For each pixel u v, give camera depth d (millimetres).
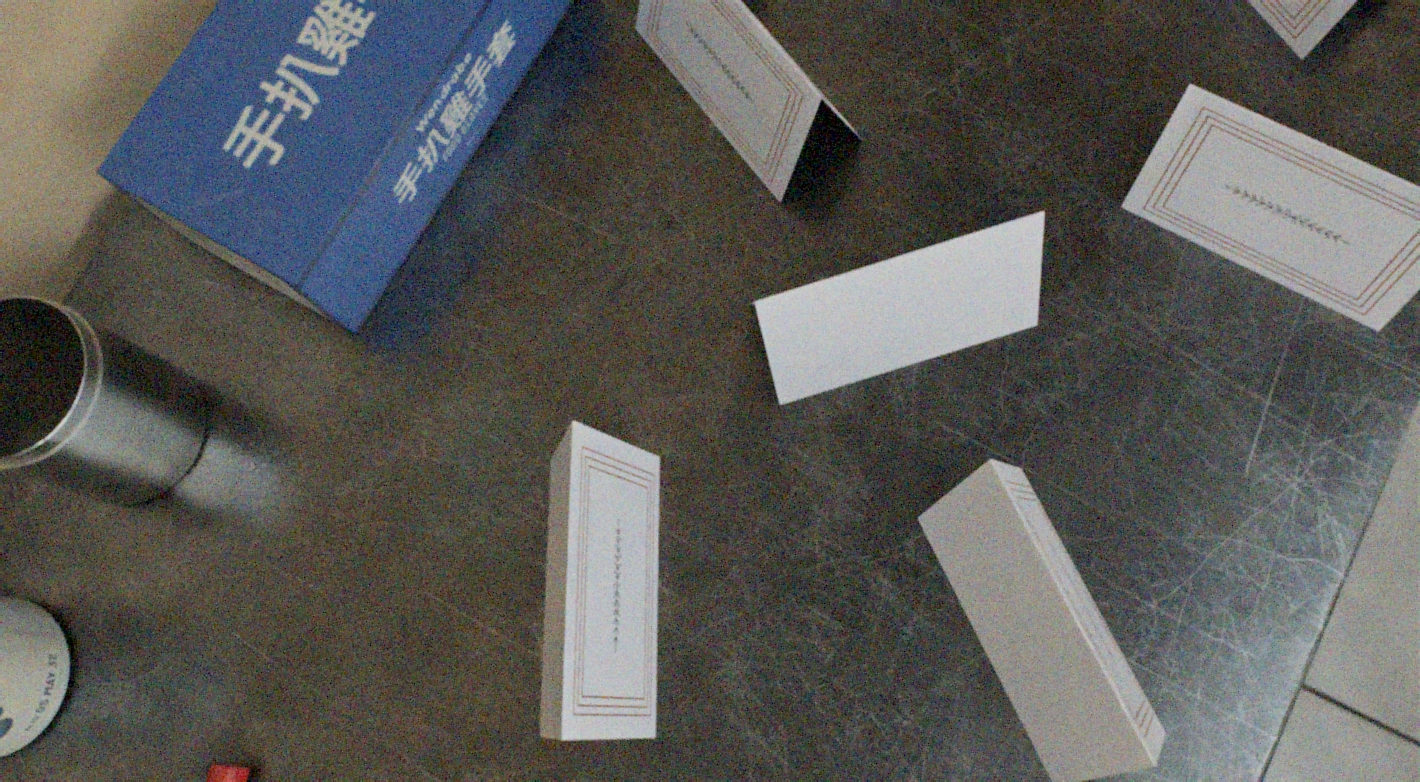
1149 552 514
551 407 561
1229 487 517
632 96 600
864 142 579
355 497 559
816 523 533
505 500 551
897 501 531
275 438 572
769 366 554
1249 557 509
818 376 538
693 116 593
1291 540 509
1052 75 578
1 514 577
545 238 584
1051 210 560
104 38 582
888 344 531
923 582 521
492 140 602
